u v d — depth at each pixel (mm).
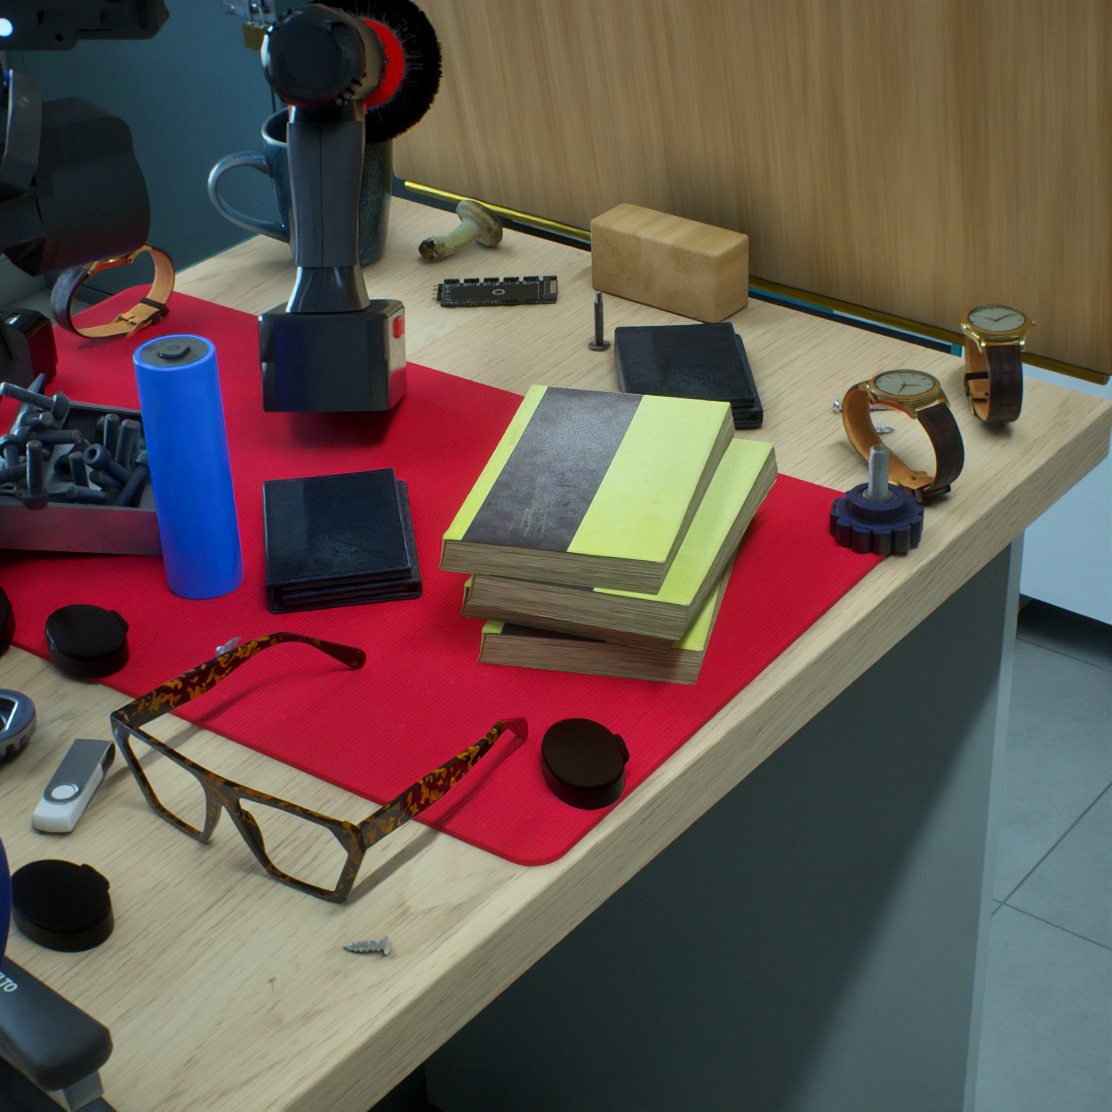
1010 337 1248
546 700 1055
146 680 1081
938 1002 1596
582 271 1483
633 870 1004
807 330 1395
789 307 3330
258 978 903
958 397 1311
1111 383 2422
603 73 1439
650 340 1346
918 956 1588
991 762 1463
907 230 1357
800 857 1620
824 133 1352
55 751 1040
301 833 982
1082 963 2227
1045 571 2590
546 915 954
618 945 1803
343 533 1158
